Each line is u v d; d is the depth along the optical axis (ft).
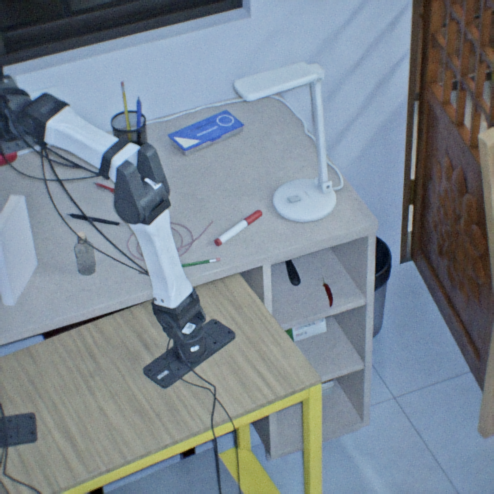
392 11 10.801
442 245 11.706
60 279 9.085
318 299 9.972
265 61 10.607
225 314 8.984
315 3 10.450
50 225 9.521
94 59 9.968
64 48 9.985
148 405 8.391
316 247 9.338
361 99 11.252
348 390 11.002
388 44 10.997
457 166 10.990
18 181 9.918
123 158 7.815
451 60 10.619
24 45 9.948
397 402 11.415
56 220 9.560
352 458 10.968
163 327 8.459
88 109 10.224
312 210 9.443
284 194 9.589
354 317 10.332
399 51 11.090
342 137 11.433
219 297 9.112
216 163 9.996
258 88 8.664
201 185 9.804
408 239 13.000
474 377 11.543
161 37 10.126
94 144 7.881
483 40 9.886
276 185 9.772
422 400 11.419
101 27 10.113
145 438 8.187
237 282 9.219
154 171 7.919
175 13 10.181
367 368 10.456
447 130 10.970
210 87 10.552
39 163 10.075
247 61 10.537
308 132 10.248
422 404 11.384
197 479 9.820
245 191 9.732
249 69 10.594
